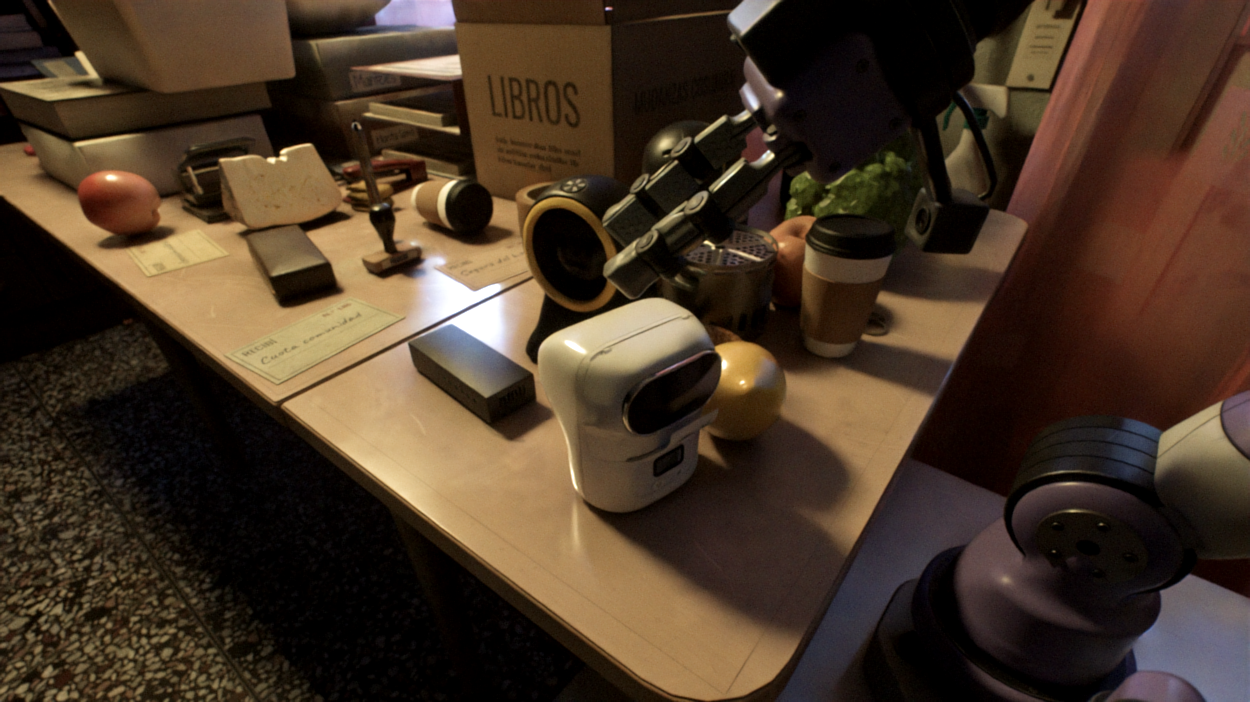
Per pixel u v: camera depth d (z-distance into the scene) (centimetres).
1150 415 78.5
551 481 36.5
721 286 45.7
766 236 50.3
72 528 131.6
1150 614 30.2
